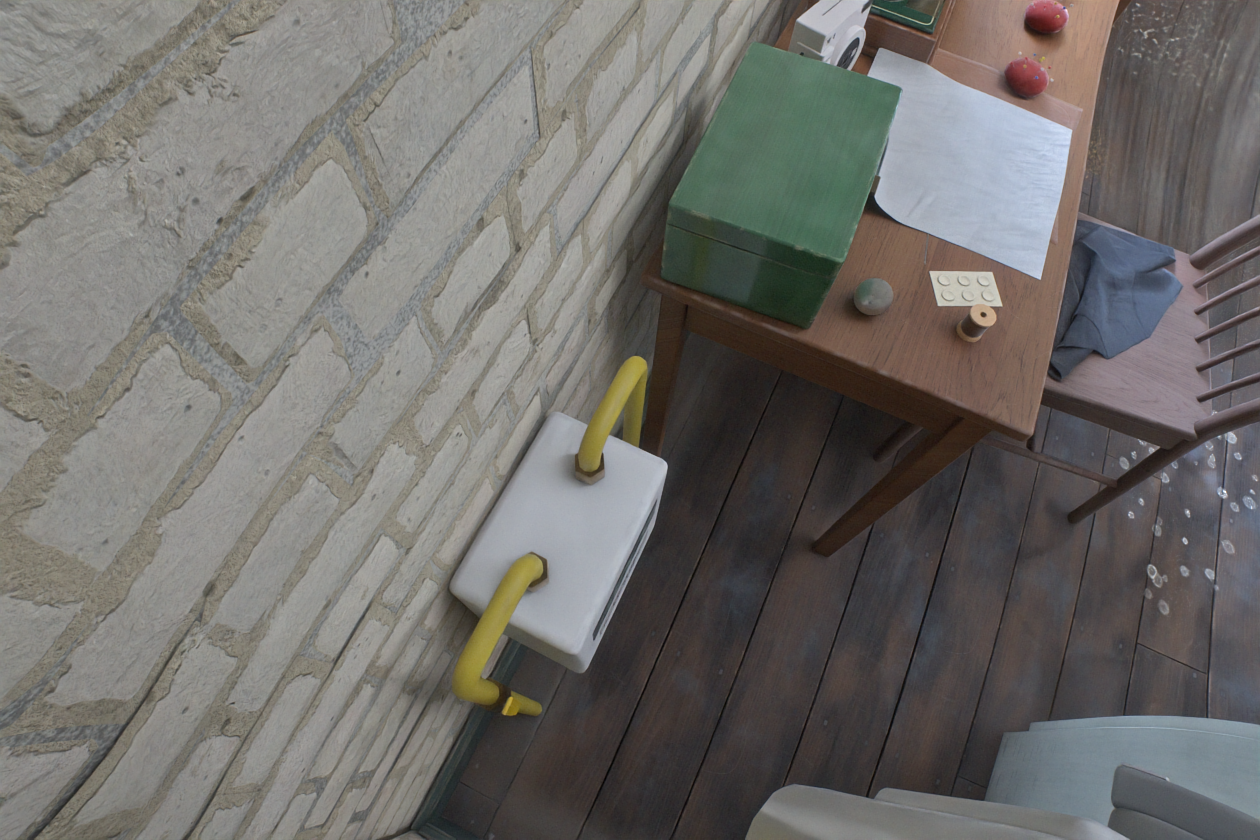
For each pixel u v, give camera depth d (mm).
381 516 525
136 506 288
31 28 183
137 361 261
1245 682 1352
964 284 838
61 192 203
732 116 772
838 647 1369
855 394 910
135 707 339
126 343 252
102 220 219
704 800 1251
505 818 1230
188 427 301
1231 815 157
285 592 441
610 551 753
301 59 271
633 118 686
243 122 258
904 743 1296
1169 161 1971
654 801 1248
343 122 316
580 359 879
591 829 1226
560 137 539
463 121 407
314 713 556
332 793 682
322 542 462
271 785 529
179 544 325
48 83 189
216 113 244
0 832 300
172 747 376
